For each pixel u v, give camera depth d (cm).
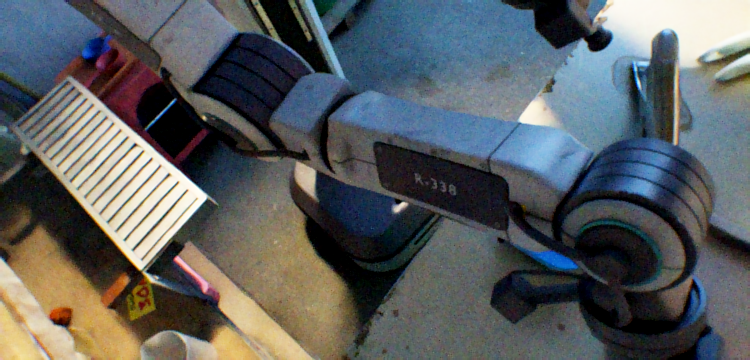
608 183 22.6
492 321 47.3
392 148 30.8
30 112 101.7
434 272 50.7
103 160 91.5
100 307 97.2
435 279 50.3
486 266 49.9
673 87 46.7
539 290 31.2
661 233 21.0
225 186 164.4
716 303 40.5
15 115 128.8
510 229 27.9
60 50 143.7
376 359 48.0
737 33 56.0
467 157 27.2
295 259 146.9
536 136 27.2
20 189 116.3
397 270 138.8
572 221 23.9
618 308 23.0
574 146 26.9
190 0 36.2
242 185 163.1
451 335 47.5
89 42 137.0
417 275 50.9
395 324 49.1
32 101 145.0
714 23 57.2
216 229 157.4
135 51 38.1
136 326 93.7
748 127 50.8
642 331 25.0
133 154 90.5
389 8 186.1
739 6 57.6
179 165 157.6
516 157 25.8
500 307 32.0
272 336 127.5
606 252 22.2
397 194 33.4
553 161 25.6
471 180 27.7
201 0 36.7
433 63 169.9
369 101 34.4
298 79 38.3
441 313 48.7
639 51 57.6
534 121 56.3
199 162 171.3
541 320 46.5
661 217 21.2
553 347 45.2
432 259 51.3
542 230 26.2
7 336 39.7
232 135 38.5
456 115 31.2
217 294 135.8
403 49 175.6
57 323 94.4
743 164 49.1
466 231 52.0
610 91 56.0
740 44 53.0
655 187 21.7
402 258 128.4
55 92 103.2
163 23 35.1
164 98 183.4
